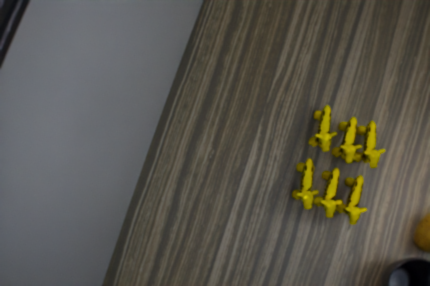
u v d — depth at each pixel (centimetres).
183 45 92.9
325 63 94.3
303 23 95.8
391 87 93.3
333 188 84.4
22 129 41.7
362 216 89.4
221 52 95.1
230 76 94.2
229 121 92.8
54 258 59.3
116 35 57.0
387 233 88.8
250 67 94.5
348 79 93.7
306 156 91.5
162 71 83.8
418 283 84.2
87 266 75.1
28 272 52.2
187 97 93.7
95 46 52.0
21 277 50.7
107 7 51.6
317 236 89.0
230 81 94.1
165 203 90.5
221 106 93.3
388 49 94.6
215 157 91.7
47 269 57.9
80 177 60.3
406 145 91.4
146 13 65.2
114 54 58.5
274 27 95.7
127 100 69.6
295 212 89.8
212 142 92.2
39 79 42.0
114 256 89.1
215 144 92.1
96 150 63.2
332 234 89.0
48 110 45.7
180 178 91.2
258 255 88.7
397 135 91.8
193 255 88.9
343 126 90.5
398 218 89.2
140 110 78.0
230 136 92.3
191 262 88.7
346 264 88.1
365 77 93.8
